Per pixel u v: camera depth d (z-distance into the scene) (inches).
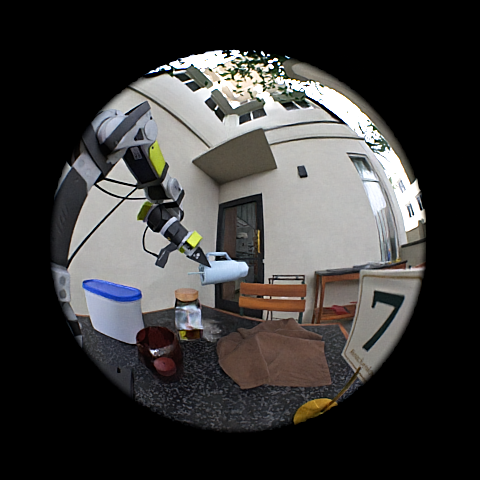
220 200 97.18
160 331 8.08
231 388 3.16
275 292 24.55
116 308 4.55
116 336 3.71
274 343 7.25
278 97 75.14
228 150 61.42
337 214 51.58
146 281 41.90
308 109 63.22
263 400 2.04
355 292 38.91
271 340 7.49
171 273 55.47
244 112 121.14
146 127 2.98
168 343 6.66
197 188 76.06
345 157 47.52
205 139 77.82
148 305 39.93
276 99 86.79
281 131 78.22
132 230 37.81
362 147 36.34
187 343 7.46
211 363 5.44
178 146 56.82
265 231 73.21
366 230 40.16
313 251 56.87
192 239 8.61
